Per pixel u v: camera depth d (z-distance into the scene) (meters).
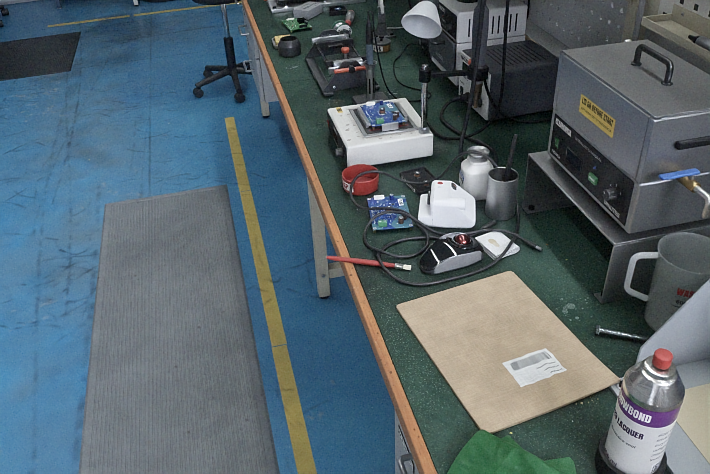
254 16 2.361
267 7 2.438
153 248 2.596
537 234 1.243
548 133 1.559
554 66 1.571
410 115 1.526
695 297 0.884
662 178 0.927
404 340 1.038
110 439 1.870
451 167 1.454
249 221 2.722
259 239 2.618
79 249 2.620
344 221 1.306
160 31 4.698
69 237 2.690
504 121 1.618
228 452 1.817
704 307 0.901
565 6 1.675
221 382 2.024
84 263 2.545
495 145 1.524
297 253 2.534
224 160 3.143
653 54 1.002
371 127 1.477
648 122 0.921
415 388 0.959
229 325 2.225
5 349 2.184
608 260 1.172
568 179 1.169
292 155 3.150
